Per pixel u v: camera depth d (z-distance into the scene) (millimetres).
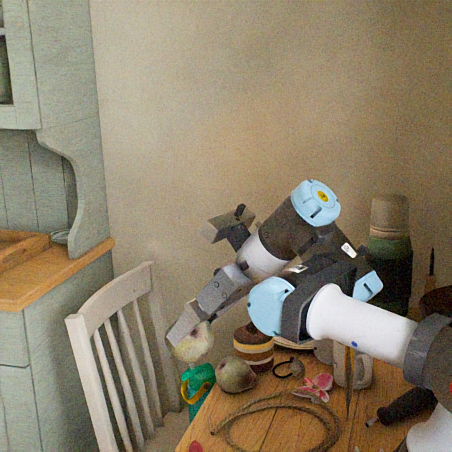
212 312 877
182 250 1843
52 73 1542
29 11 1442
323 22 1560
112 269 1895
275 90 1639
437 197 1600
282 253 820
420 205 1618
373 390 1269
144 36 1697
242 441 1122
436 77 1523
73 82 1635
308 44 1585
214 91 1685
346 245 780
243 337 1343
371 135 1603
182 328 923
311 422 1171
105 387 1890
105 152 1825
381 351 628
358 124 1605
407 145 1586
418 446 731
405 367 603
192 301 892
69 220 1883
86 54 1690
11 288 1501
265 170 1706
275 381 1312
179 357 971
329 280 693
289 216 791
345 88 1589
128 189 1837
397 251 1460
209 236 859
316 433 1138
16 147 1864
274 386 1294
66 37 1593
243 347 1335
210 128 1717
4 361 1515
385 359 631
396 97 1561
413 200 1619
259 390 1281
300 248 791
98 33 1731
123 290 1555
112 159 1825
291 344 1432
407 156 1593
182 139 1748
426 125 1560
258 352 1332
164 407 2016
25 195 1902
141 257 1888
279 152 1682
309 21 1569
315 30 1571
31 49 1462
